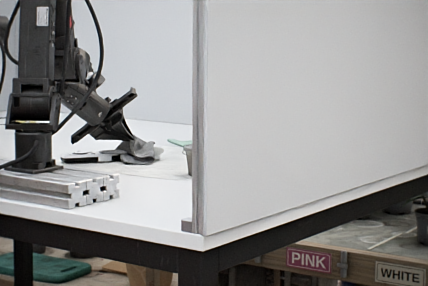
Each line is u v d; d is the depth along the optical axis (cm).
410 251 279.0
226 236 135.7
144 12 260.0
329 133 157.1
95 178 152.1
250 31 135.7
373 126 170.2
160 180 172.6
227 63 131.6
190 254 133.8
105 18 268.3
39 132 157.5
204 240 131.3
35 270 352.8
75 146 213.9
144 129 244.2
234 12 132.1
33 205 150.3
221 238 134.7
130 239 140.1
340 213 165.8
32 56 158.1
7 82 286.3
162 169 183.8
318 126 153.9
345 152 162.2
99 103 185.2
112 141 222.2
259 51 138.0
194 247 132.0
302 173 150.8
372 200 175.8
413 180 190.4
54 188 148.5
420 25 183.7
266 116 140.8
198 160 130.8
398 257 273.1
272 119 142.3
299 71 147.7
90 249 145.0
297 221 153.8
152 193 160.5
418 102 185.6
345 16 158.6
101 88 271.7
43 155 156.9
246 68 135.6
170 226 136.4
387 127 175.0
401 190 186.0
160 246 136.9
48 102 156.9
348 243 288.3
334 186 159.9
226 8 130.4
